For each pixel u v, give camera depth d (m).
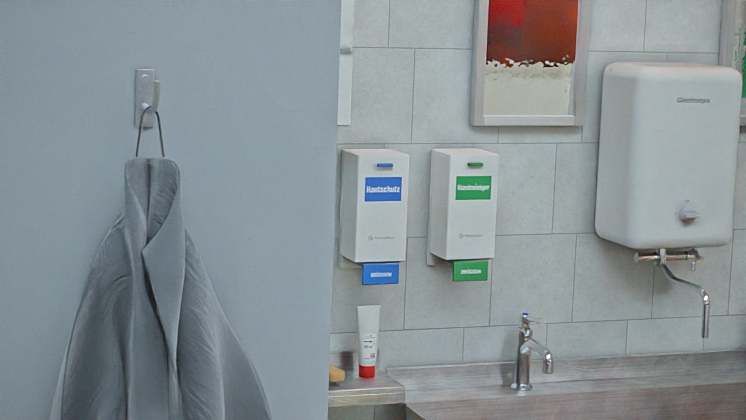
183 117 2.105
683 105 3.615
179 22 2.086
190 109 2.107
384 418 3.687
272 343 2.190
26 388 2.087
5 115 2.029
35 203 2.057
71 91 2.052
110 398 2.054
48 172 2.057
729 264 3.934
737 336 3.971
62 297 2.086
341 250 3.572
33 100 2.038
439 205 3.593
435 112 3.622
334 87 2.168
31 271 2.068
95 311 2.063
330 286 2.207
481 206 3.576
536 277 3.765
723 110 3.651
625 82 3.628
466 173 3.552
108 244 2.048
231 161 2.135
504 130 3.685
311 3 2.141
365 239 3.495
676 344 3.917
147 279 2.076
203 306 2.078
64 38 2.040
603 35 3.734
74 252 2.083
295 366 2.206
